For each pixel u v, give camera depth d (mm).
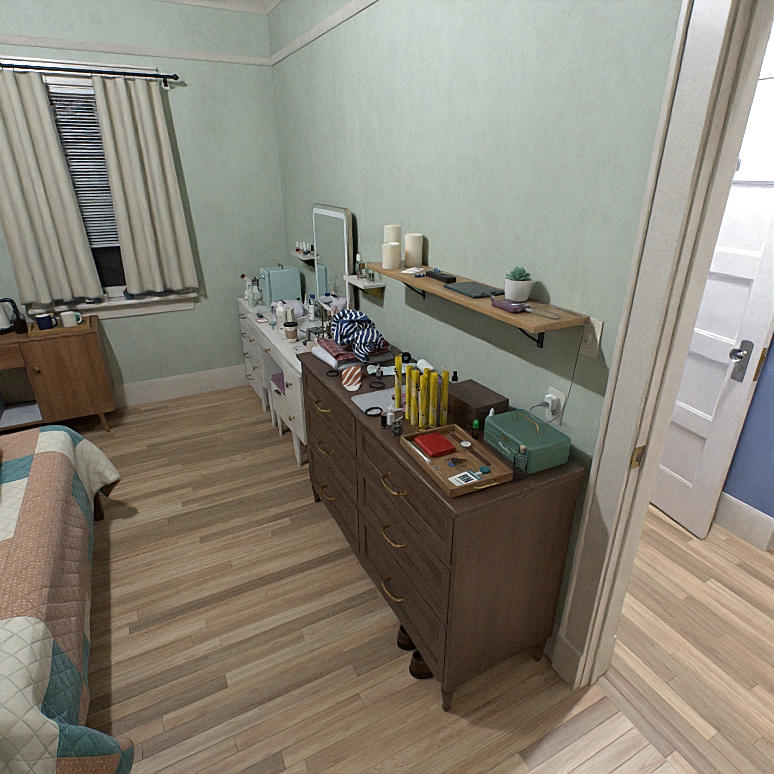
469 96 1690
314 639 1933
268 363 3297
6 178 2905
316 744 1581
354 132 2509
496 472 1455
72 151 3126
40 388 3120
